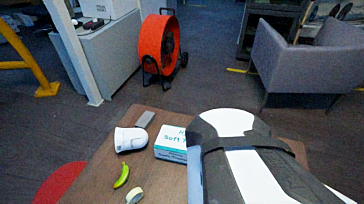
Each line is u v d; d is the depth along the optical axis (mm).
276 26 2597
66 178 986
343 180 1422
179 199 628
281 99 2080
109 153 762
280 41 1518
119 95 2167
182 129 757
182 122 878
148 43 1840
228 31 3469
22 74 2511
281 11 2111
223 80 2356
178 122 878
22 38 3337
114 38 1922
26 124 1858
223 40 3195
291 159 114
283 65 1514
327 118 1863
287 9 2078
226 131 168
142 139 732
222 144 129
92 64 1801
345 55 1440
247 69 2341
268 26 1753
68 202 625
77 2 4819
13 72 2544
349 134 1722
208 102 2059
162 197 634
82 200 628
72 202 625
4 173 1505
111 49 1913
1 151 1647
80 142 1691
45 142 1694
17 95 2189
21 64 1959
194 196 207
